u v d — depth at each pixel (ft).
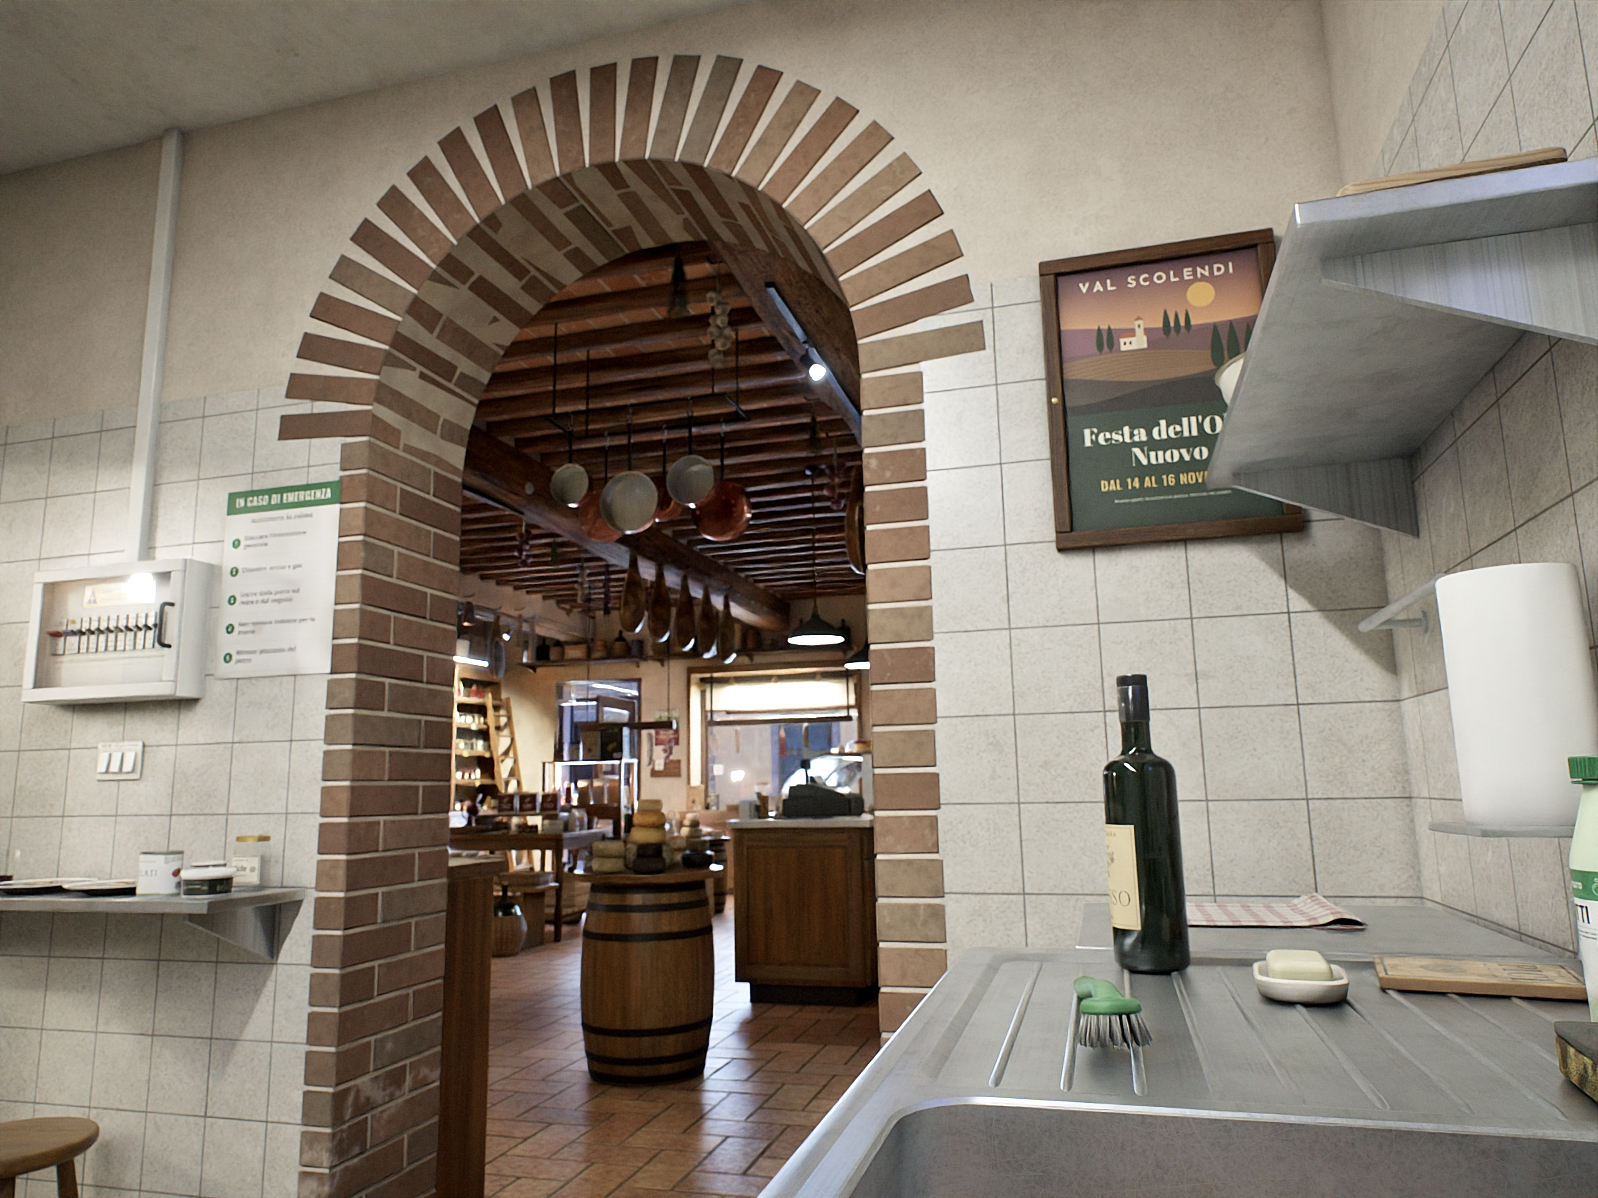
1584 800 2.495
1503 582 3.108
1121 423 6.044
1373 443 4.799
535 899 24.767
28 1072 7.453
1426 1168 1.838
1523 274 2.932
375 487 7.560
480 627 41.243
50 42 7.486
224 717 7.479
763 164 6.988
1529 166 2.843
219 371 8.017
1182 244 6.075
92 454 8.229
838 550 29.758
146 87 7.978
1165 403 5.994
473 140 7.702
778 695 38.577
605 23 7.403
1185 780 5.672
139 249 8.453
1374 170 5.273
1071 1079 2.230
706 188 7.462
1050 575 6.045
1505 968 3.187
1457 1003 2.926
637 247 8.469
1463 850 4.630
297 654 7.382
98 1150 7.189
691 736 38.456
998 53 6.664
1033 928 5.764
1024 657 6.011
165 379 8.154
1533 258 2.932
